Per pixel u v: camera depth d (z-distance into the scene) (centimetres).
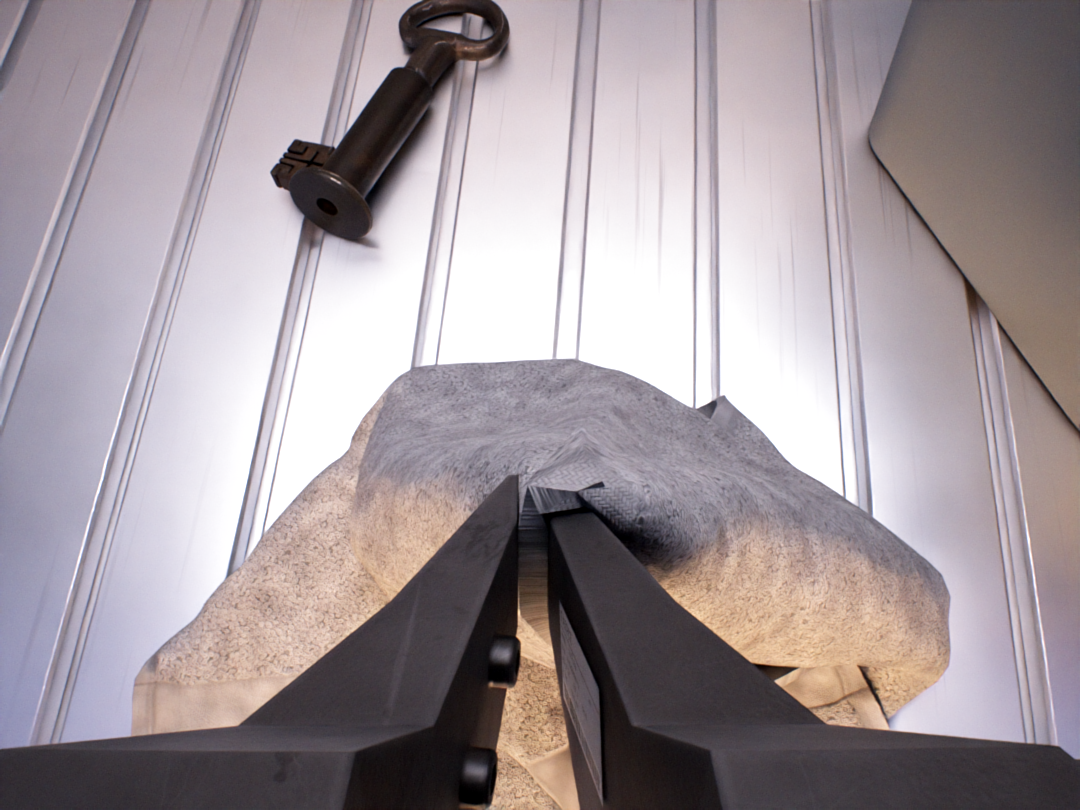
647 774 6.7
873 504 31.9
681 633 8.4
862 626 22.2
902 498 32.0
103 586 31.2
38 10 43.9
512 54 40.8
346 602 29.8
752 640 18.7
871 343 34.5
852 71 40.1
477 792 8.4
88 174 40.0
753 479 19.4
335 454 33.0
